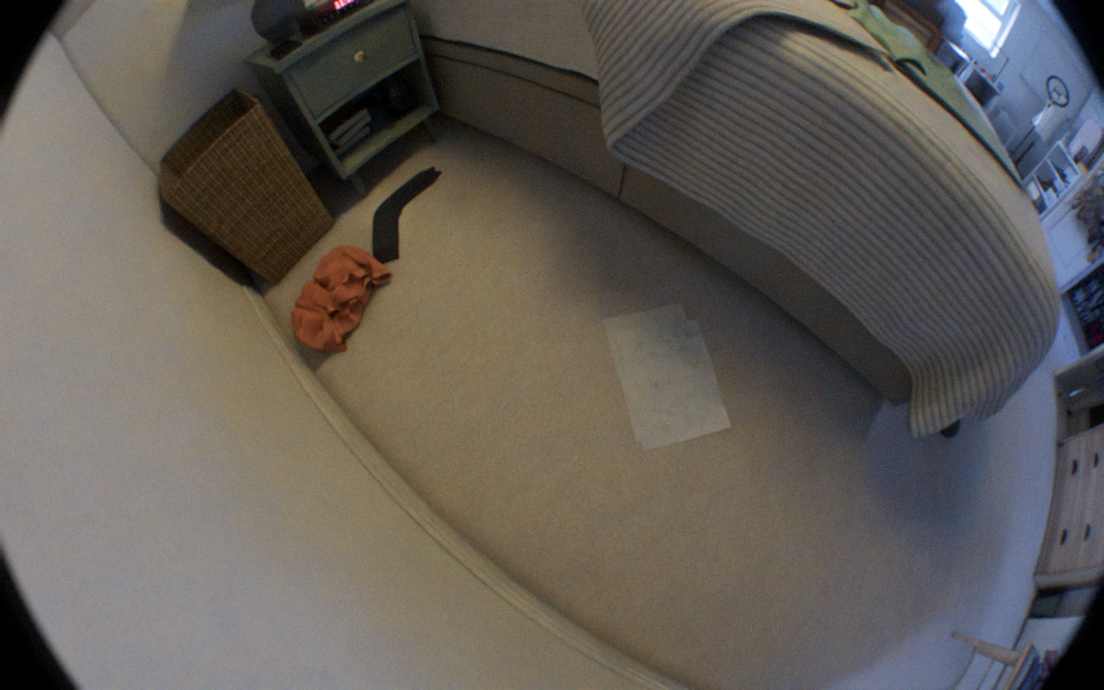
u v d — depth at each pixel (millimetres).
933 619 458
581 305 868
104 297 194
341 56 615
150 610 71
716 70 444
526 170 1042
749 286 886
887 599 536
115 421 145
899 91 312
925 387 501
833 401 763
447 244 942
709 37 377
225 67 561
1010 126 1097
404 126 945
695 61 422
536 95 798
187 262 522
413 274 909
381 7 579
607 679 443
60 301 107
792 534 649
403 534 516
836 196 466
